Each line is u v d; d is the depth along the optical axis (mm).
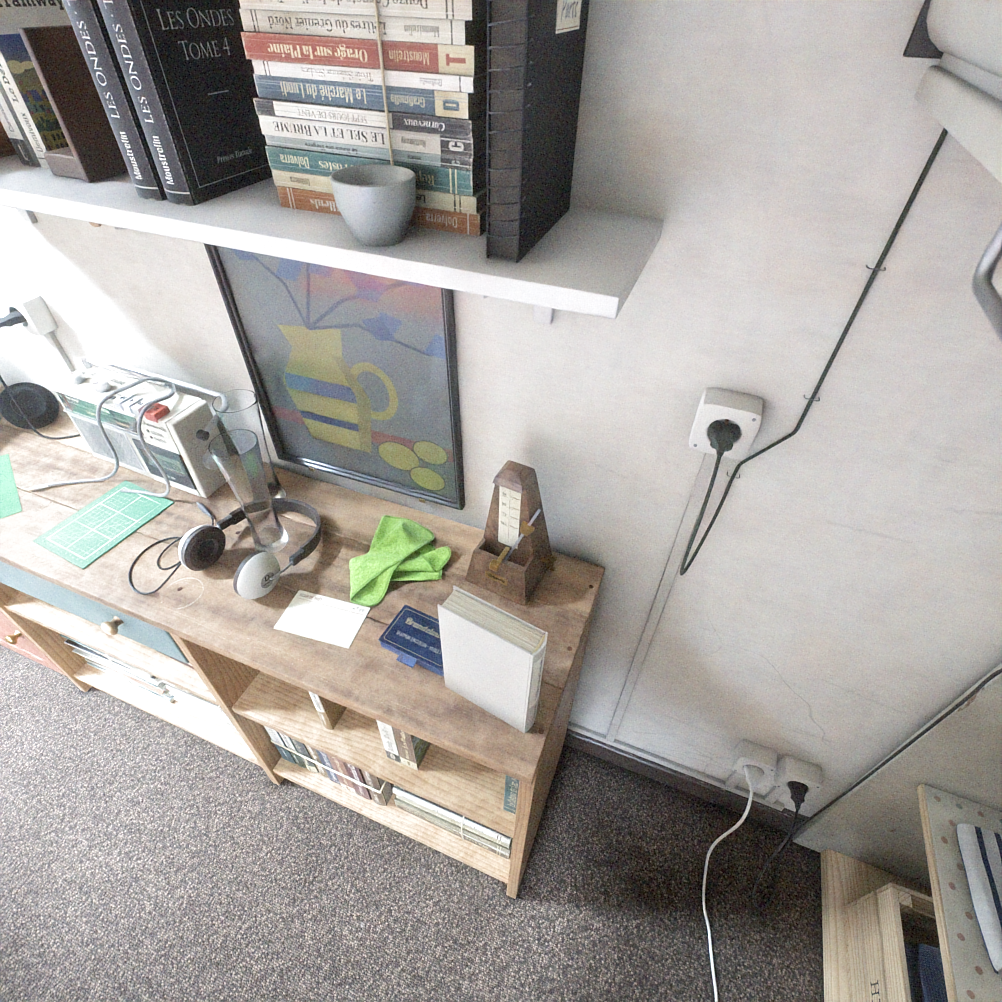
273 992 1079
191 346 1003
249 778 1364
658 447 771
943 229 508
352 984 1090
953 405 598
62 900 1178
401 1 426
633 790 1362
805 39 463
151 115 524
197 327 965
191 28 525
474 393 831
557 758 1296
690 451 756
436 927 1158
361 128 501
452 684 762
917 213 508
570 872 1234
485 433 874
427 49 443
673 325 656
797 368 634
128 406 940
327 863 1237
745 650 970
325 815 1307
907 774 977
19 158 676
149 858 1237
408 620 836
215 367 1016
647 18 491
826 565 793
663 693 1147
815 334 605
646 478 813
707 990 1094
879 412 632
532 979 1101
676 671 1083
